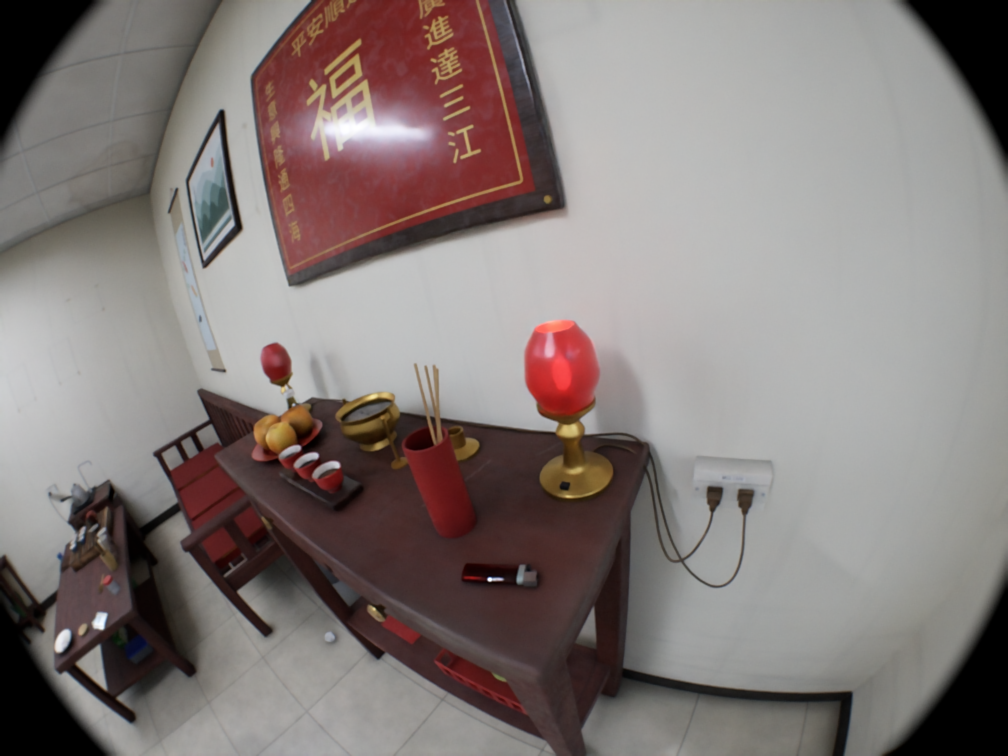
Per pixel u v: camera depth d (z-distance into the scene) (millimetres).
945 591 237
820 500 398
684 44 277
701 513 528
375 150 546
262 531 1329
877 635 359
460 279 597
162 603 1269
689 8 246
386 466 594
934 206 178
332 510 498
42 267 1120
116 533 1191
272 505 527
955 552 227
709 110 305
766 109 267
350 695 935
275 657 1074
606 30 312
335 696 925
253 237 947
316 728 776
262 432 698
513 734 770
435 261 609
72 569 828
